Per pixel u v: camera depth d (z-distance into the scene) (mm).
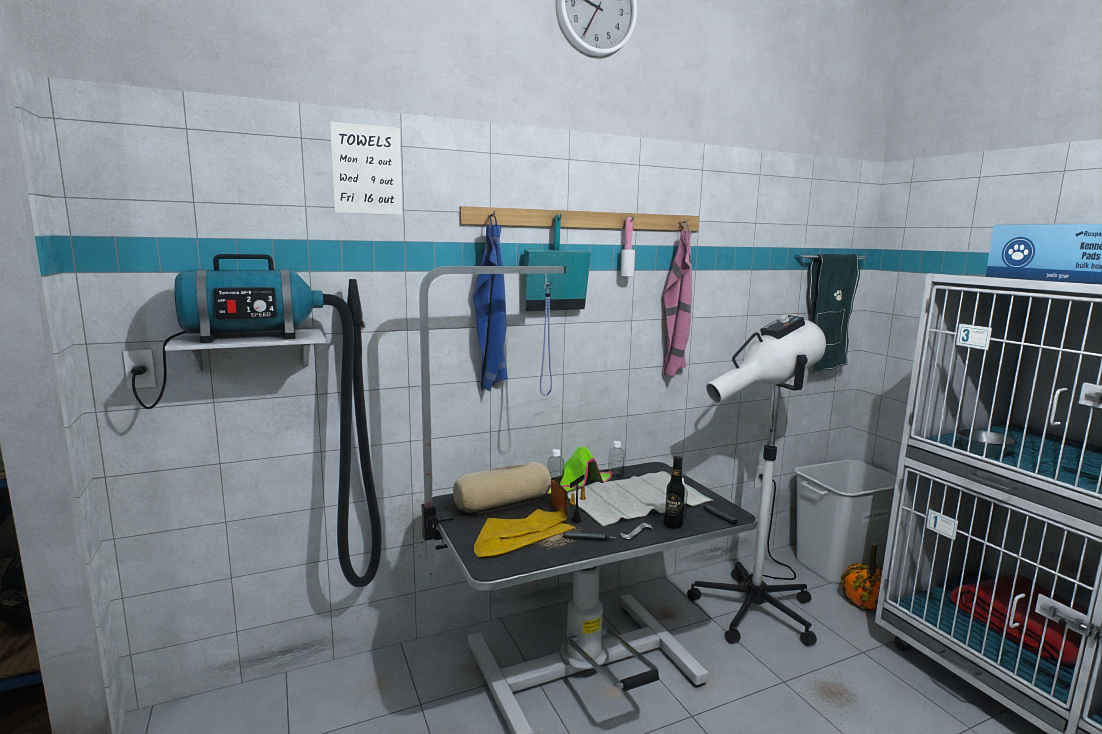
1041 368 2320
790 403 2939
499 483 2022
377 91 1919
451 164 2049
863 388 3067
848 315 2884
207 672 2049
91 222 1677
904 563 2231
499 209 2132
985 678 1988
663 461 2684
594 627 2126
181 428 1870
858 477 3053
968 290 1957
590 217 2284
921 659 2300
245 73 1764
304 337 1796
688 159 2429
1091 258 1767
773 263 2719
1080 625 1728
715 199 2521
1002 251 1996
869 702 2079
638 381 2543
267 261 1877
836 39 2628
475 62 2025
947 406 2256
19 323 1506
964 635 2141
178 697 2026
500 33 2039
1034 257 1907
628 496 2165
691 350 2626
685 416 2685
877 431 3012
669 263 2490
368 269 2005
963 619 2236
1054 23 2240
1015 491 1867
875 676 2205
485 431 2298
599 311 2399
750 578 2628
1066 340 2240
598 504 2102
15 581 2206
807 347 2270
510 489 2037
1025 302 2329
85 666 1720
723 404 2763
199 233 1788
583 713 2004
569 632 2159
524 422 2359
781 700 2079
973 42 2496
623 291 2426
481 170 2095
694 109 2406
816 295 2817
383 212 1988
